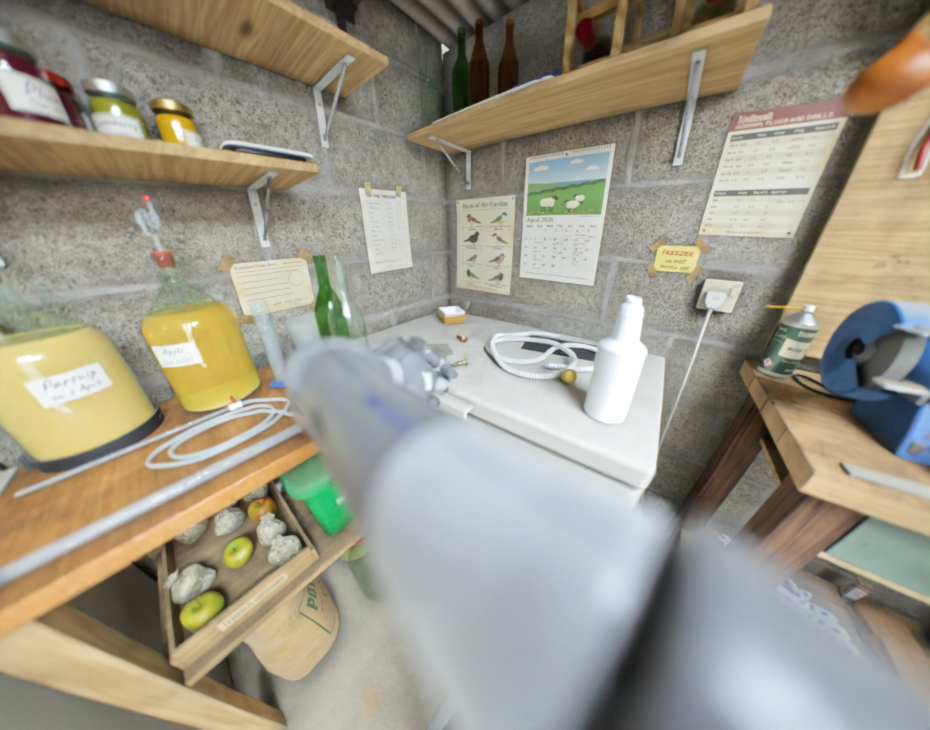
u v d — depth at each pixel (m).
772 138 0.505
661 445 0.917
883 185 0.409
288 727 0.578
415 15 0.743
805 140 0.476
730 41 0.381
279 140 0.616
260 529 0.562
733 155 0.554
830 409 0.440
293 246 0.722
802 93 0.457
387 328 1.092
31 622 0.225
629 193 0.722
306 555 0.533
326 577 0.919
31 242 0.374
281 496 0.668
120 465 0.371
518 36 0.732
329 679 0.665
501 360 0.706
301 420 0.226
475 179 1.018
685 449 0.865
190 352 0.453
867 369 0.343
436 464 0.084
